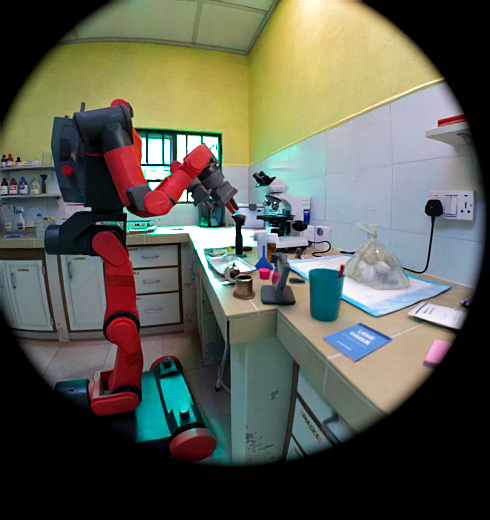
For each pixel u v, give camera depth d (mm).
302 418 464
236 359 584
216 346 1441
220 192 823
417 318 407
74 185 686
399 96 725
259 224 1942
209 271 761
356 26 875
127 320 796
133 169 622
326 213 1186
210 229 1874
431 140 633
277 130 1741
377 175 860
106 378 913
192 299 1810
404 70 695
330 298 417
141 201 624
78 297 1569
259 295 564
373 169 878
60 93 1876
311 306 448
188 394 971
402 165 748
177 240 1695
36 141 1855
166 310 1759
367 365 294
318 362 342
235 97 2343
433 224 609
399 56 701
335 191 1112
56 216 1953
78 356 1410
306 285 627
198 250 1089
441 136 487
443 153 598
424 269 642
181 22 1837
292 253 1017
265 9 1690
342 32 970
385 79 786
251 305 509
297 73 1412
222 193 828
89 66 1926
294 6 1353
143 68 2070
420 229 690
